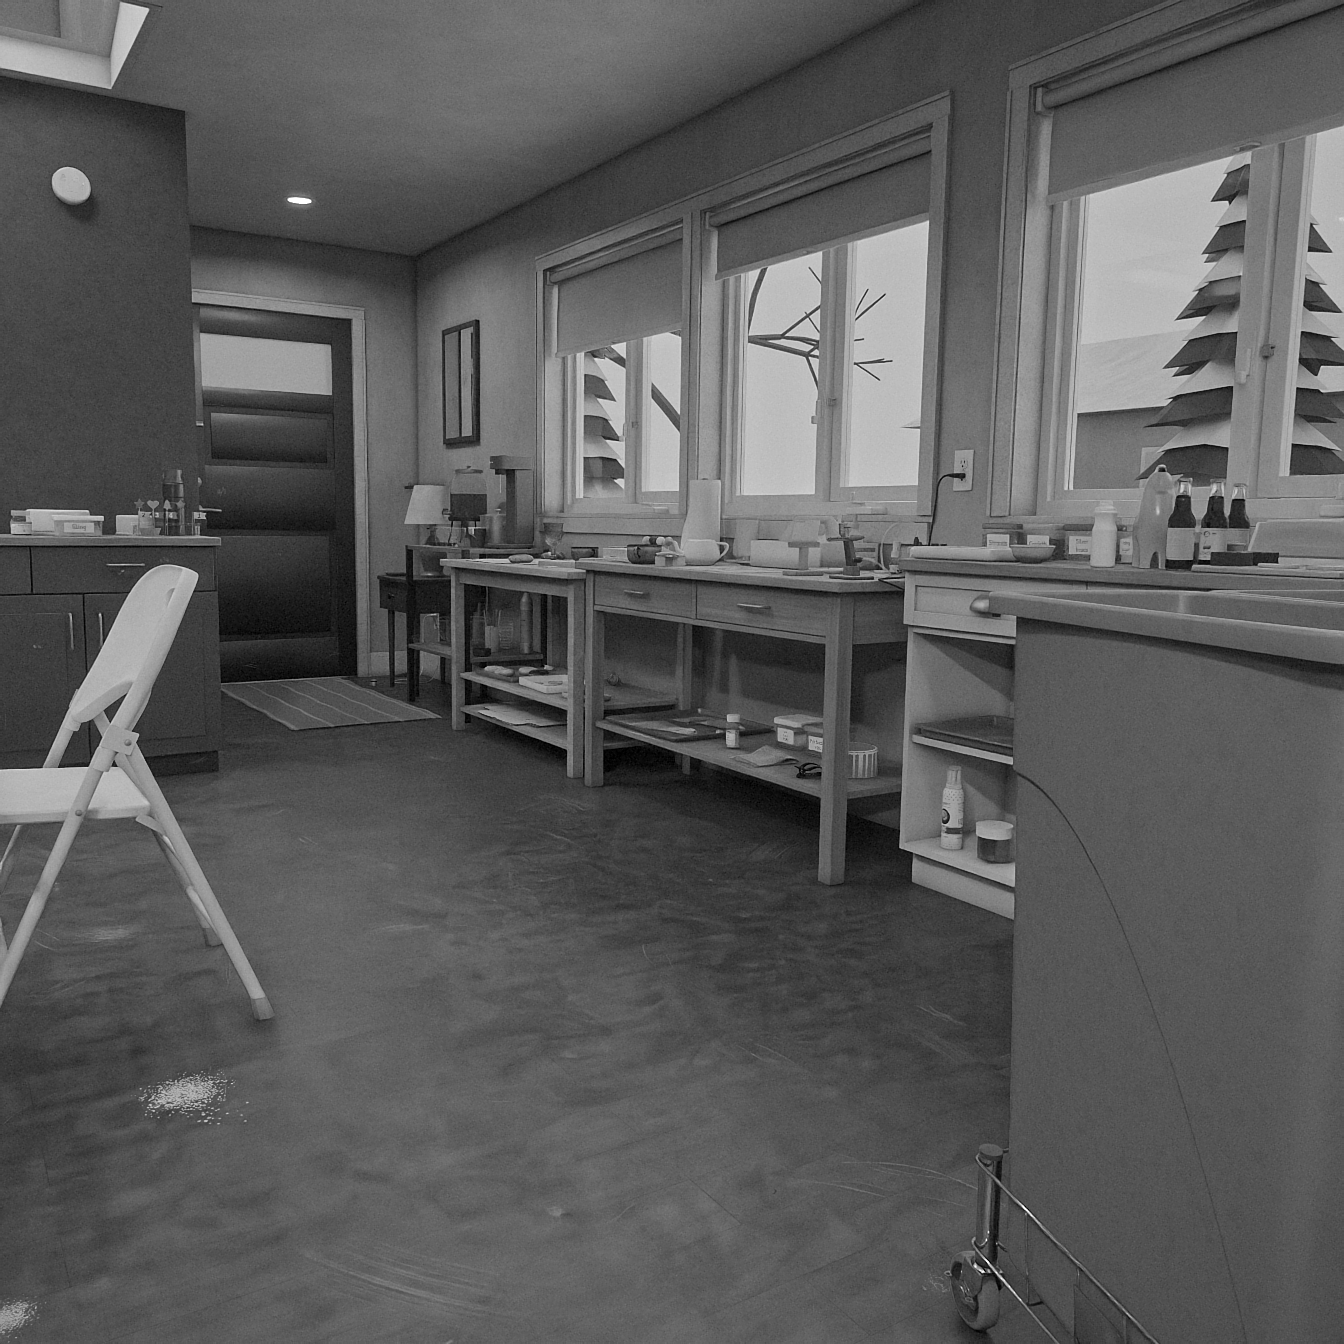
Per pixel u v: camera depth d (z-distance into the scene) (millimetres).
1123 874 1087
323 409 6622
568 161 4946
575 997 2335
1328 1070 894
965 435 3342
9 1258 1504
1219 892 972
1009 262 3163
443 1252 1524
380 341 6753
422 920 2766
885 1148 1791
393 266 6746
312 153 4894
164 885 3001
